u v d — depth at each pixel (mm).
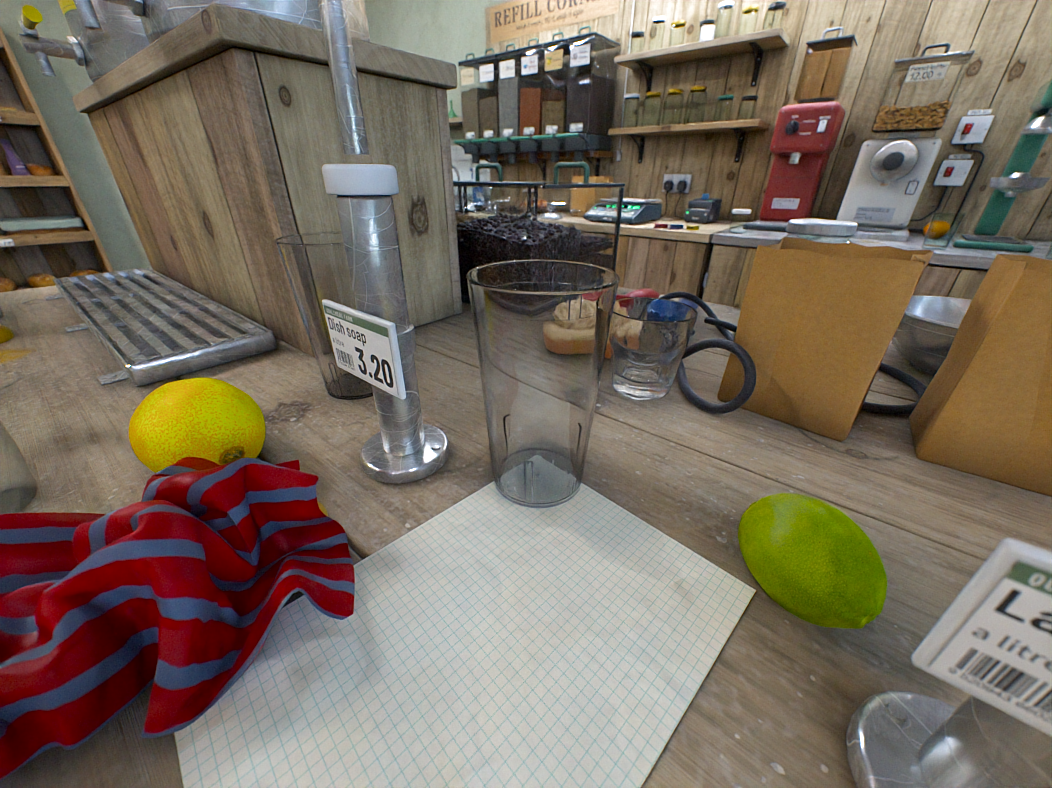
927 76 1366
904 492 293
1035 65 1371
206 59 397
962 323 331
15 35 2606
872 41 1578
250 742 161
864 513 277
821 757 159
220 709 171
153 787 150
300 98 406
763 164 1929
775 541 197
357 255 238
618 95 2221
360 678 182
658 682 181
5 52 2403
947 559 241
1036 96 1262
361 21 504
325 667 186
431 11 2796
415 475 297
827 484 300
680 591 221
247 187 439
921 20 1485
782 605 199
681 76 2008
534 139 2253
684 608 212
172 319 615
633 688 179
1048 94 1172
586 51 1991
